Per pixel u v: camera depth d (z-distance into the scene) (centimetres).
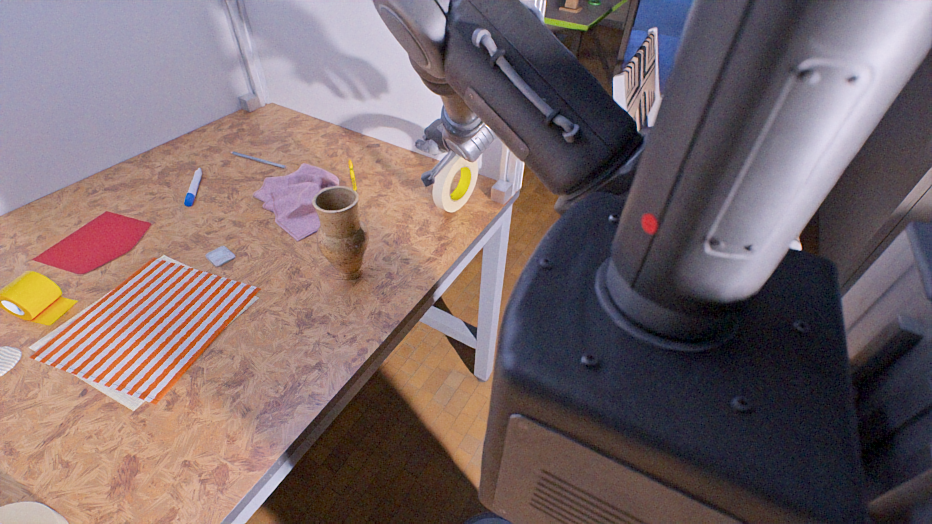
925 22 11.2
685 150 15.3
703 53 13.7
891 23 11.0
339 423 146.9
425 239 92.8
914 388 19.9
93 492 55.9
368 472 136.0
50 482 56.6
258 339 73.4
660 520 20.1
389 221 96.7
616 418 17.9
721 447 17.1
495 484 26.9
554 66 33.0
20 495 55.4
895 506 18.5
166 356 70.2
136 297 78.7
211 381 67.6
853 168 215.5
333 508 128.5
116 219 93.9
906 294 23.4
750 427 17.7
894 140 183.2
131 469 58.0
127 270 83.6
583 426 18.7
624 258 19.9
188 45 113.5
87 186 102.3
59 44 91.9
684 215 16.3
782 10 11.6
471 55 33.5
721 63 13.3
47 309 76.4
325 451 140.2
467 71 34.3
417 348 169.3
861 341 25.9
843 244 189.8
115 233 90.6
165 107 114.1
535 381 19.0
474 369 157.1
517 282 23.4
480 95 34.8
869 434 21.7
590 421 18.3
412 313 80.0
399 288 82.6
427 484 134.1
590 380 19.0
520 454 22.6
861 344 25.7
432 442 143.4
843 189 216.9
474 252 99.2
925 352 20.5
